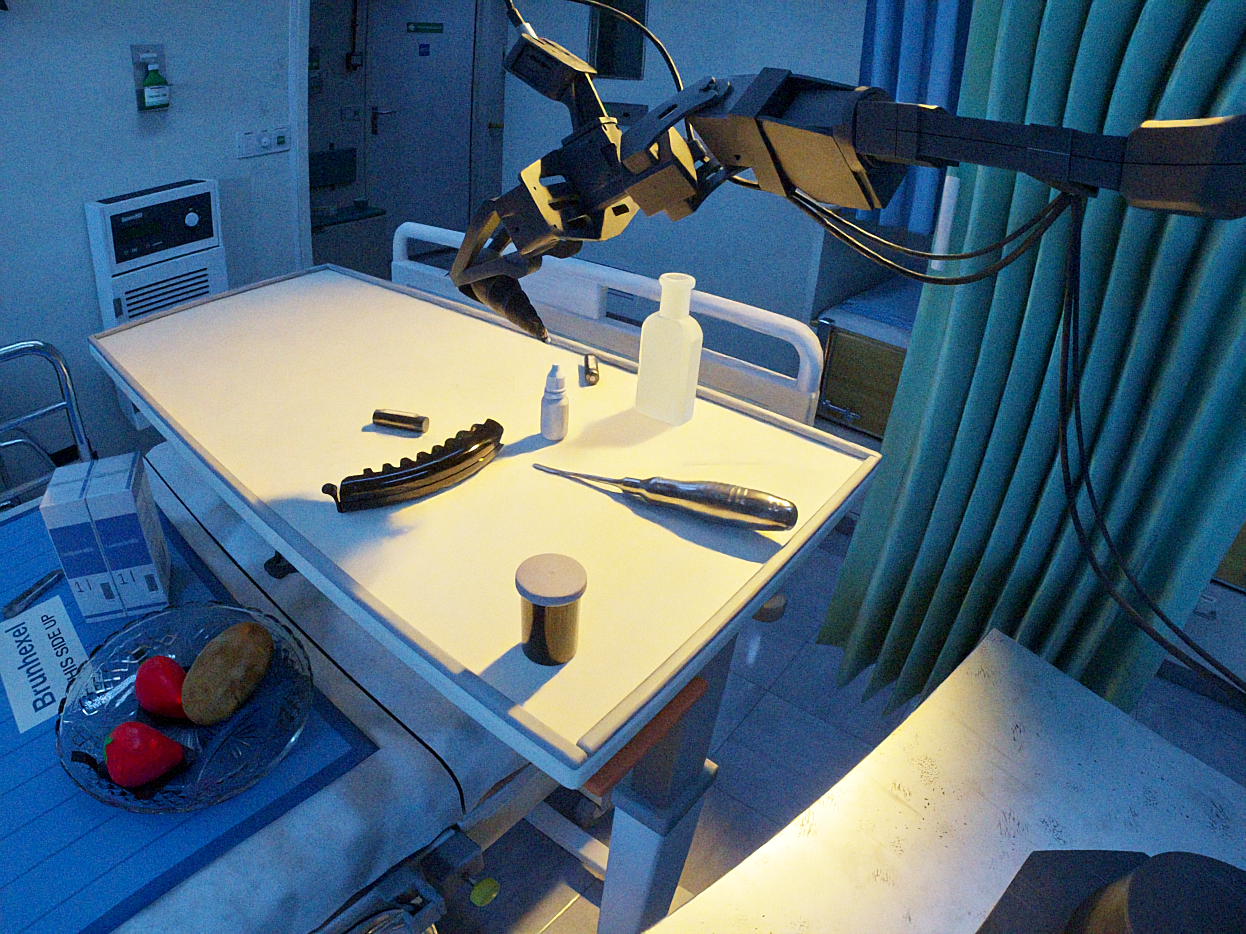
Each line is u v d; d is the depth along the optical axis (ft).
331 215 12.215
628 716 1.088
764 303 7.747
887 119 0.919
